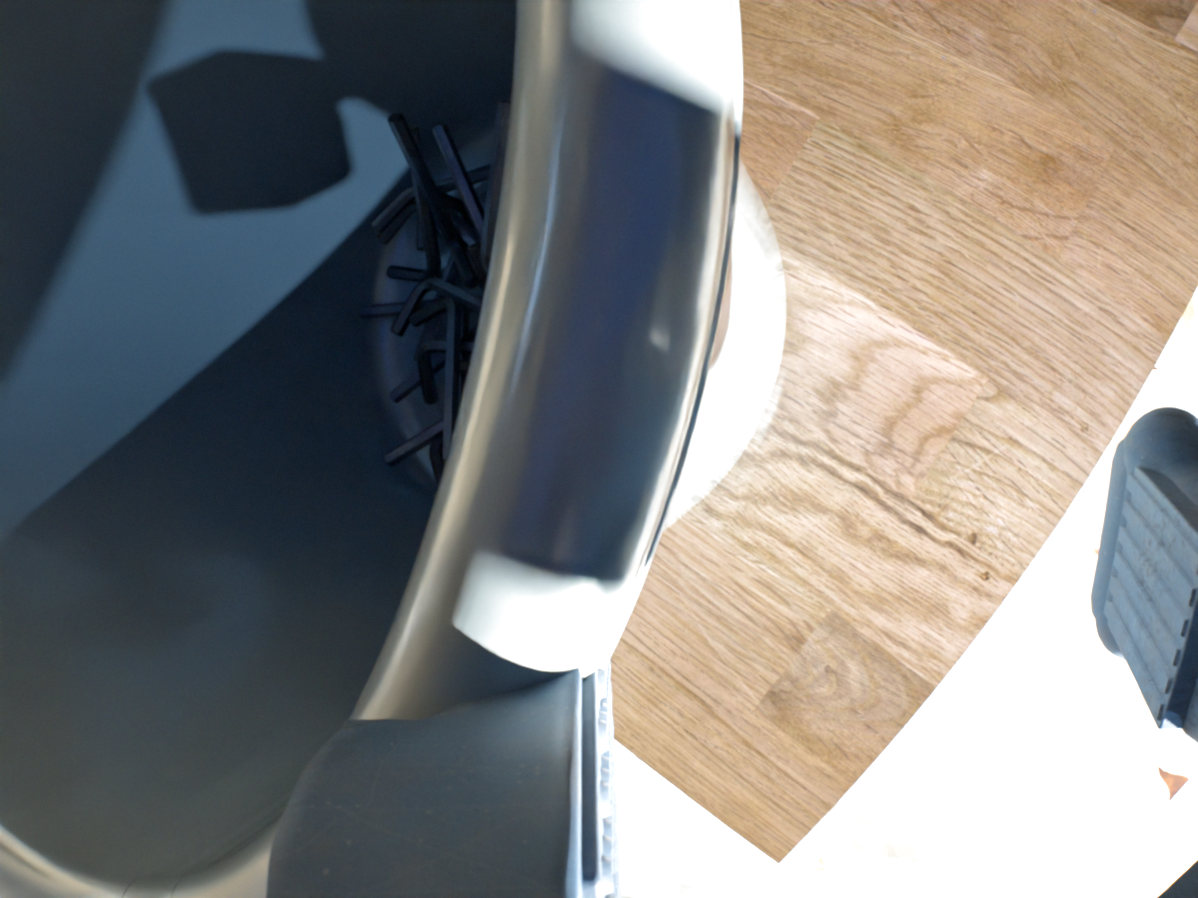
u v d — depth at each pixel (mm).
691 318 65
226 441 307
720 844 347
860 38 294
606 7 58
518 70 64
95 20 204
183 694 202
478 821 51
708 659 343
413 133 327
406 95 321
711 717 344
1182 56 239
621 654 360
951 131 284
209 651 226
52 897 115
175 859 117
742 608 335
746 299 202
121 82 229
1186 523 92
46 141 221
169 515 267
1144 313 258
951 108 283
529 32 62
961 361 292
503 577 66
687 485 214
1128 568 113
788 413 322
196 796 151
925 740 307
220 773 163
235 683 213
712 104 62
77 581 221
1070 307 271
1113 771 272
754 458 329
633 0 58
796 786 330
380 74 301
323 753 60
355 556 310
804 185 311
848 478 314
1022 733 289
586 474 64
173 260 289
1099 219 262
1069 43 258
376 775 57
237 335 323
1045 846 285
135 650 212
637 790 362
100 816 141
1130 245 258
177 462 283
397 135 302
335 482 342
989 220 282
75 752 164
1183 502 97
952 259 290
